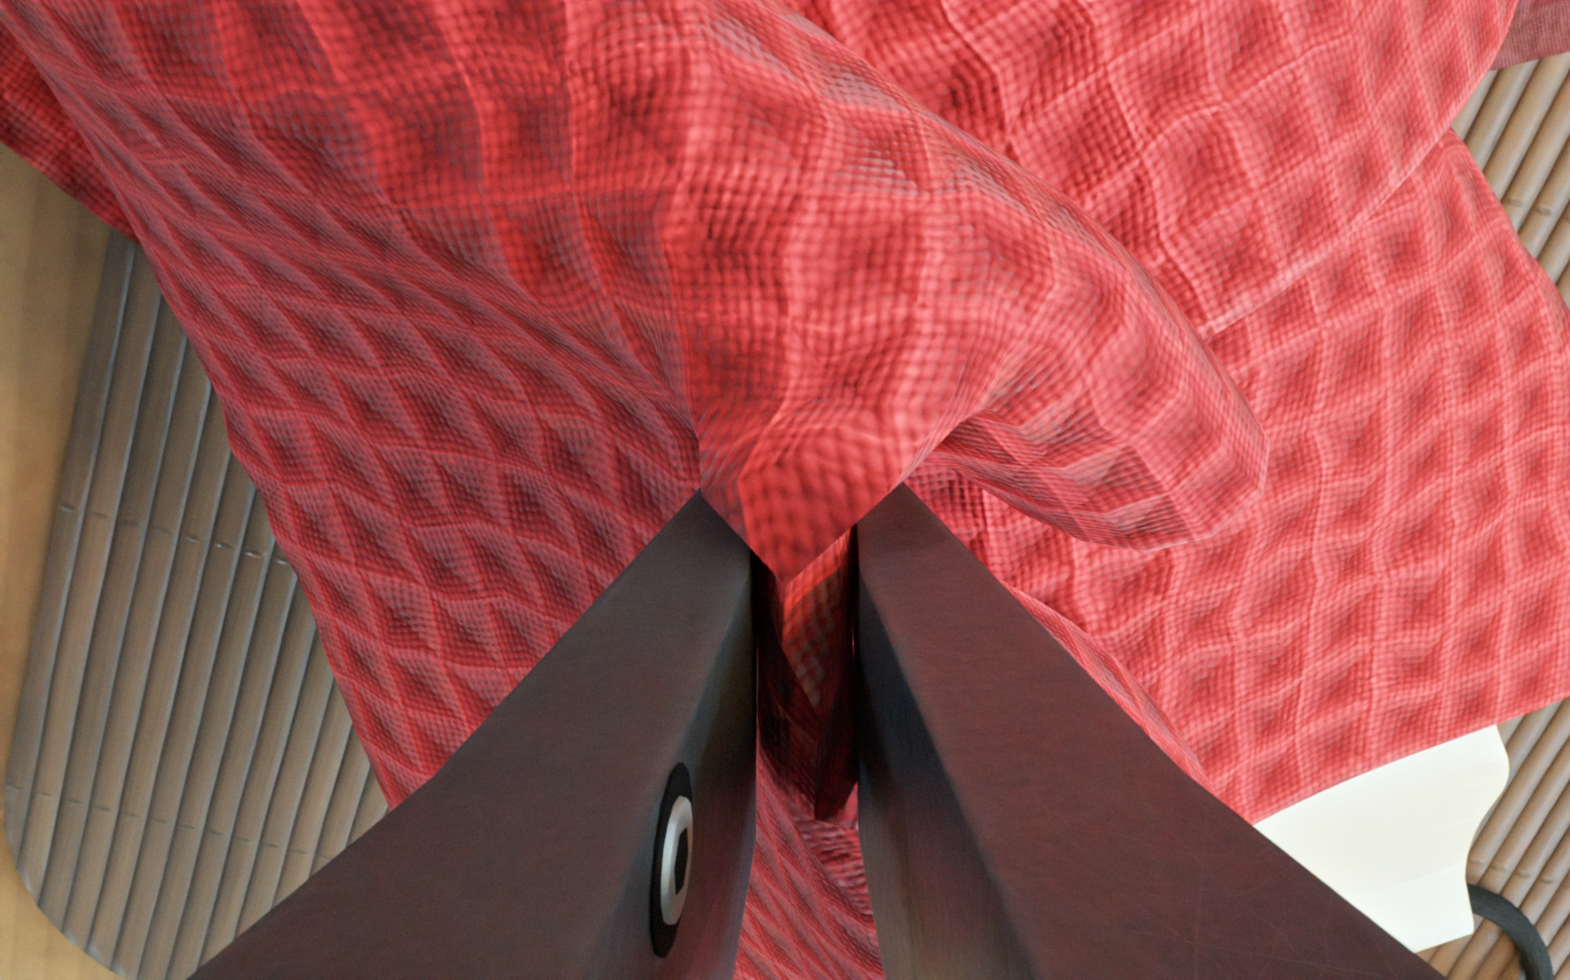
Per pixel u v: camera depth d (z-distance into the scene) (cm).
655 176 11.3
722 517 11.1
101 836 23.3
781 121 11.4
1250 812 19.5
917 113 12.3
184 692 22.4
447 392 14.6
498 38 11.5
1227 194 15.2
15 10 13.2
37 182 19.9
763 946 16.3
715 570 11.0
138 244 19.6
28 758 22.8
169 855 23.5
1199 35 14.7
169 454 21.0
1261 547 17.8
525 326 12.9
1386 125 16.2
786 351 11.2
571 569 14.9
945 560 11.1
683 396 11.6
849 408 11.2
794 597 11.1
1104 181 14.8
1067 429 12.6
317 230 13.2
